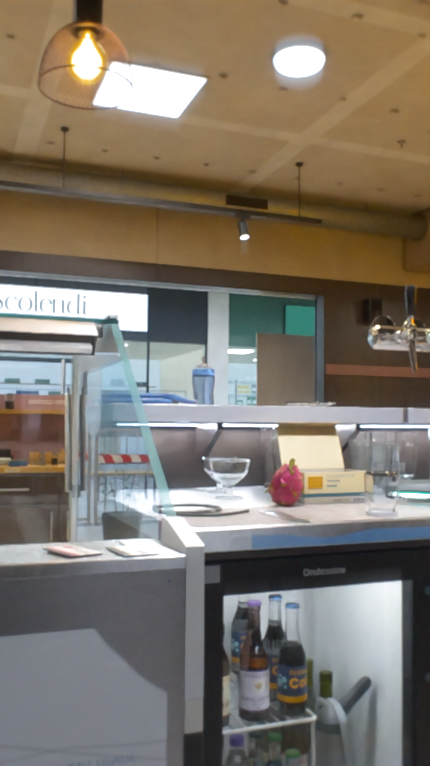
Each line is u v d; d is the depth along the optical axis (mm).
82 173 5879
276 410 1905
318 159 5776
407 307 1988
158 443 2013
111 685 1021
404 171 6028
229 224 6711
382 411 2022
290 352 8210
